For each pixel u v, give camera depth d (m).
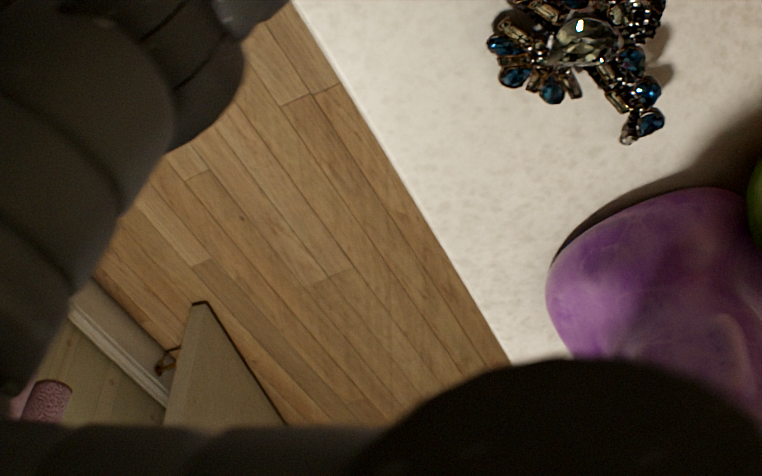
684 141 0.255
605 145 0.257
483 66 0.237
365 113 0.250
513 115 0.250
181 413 1.259
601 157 0.261
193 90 0.053
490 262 0.296
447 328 1.521
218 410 1.408
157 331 1.539
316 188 1.281
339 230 1.345
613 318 0.264
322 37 0.231
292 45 1.096
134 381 1.463
